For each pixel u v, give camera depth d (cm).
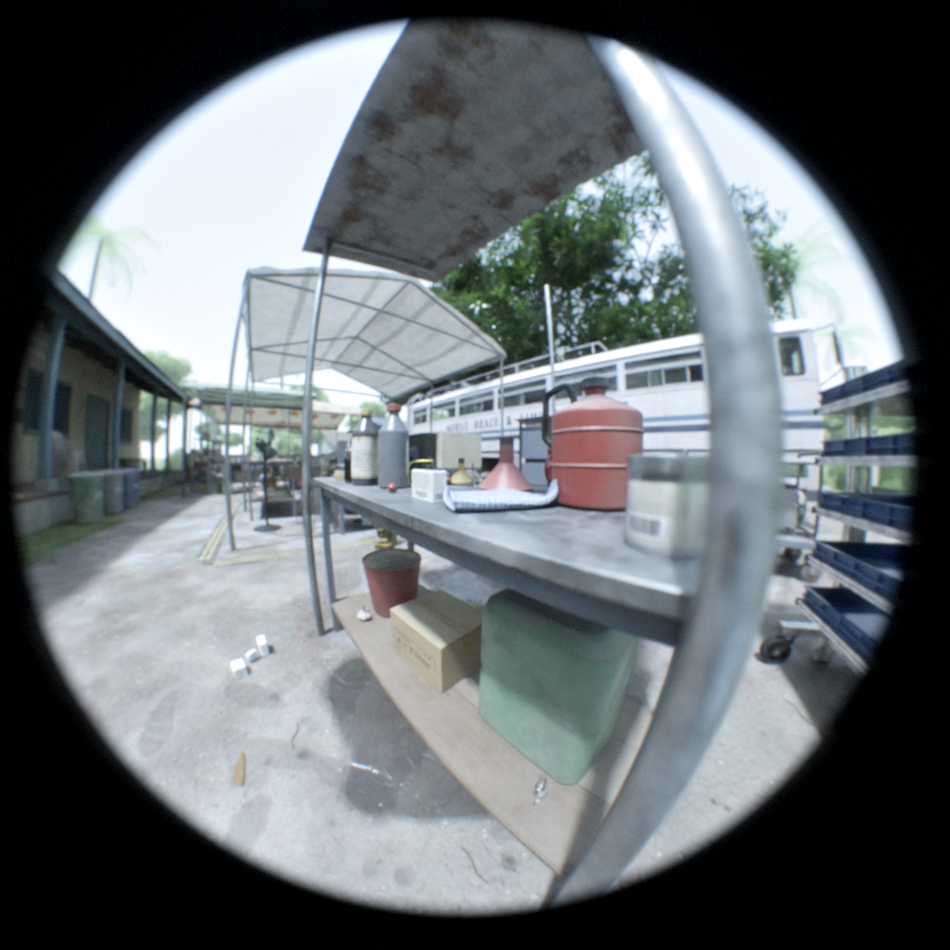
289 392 614.0
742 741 37.6
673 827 24.7
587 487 39.3
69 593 70.0
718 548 9.1
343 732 55.4
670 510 18.5
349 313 325.8
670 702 9.8
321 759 45.6
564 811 27.6
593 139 54.1
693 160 7.3
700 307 9.5
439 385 1091.1
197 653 70.7
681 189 8.3
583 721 32.0
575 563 19.3
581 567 18.7
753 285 7.2
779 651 57.4
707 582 9.4
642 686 68.8
